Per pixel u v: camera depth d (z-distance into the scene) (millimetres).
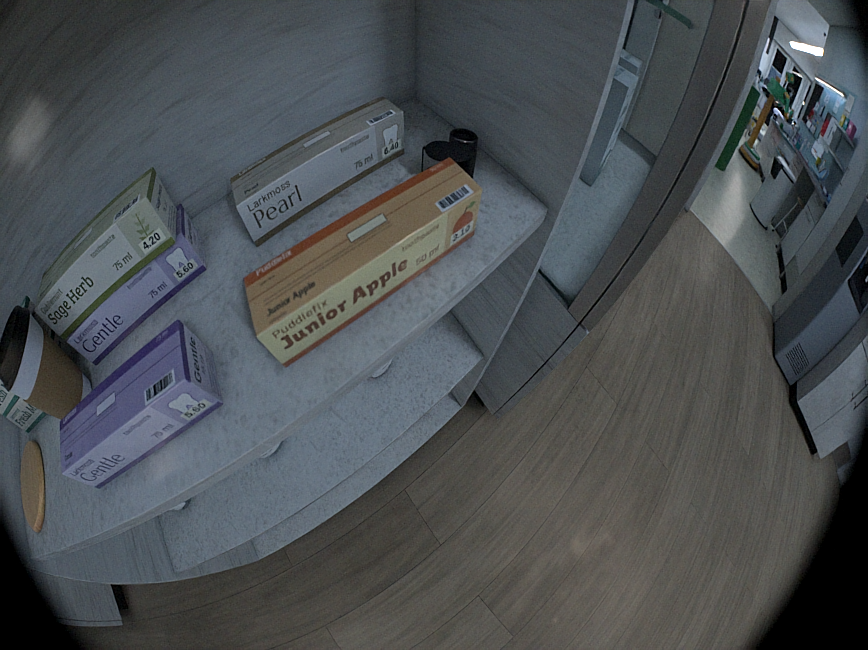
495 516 645
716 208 1428
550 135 219
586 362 907
